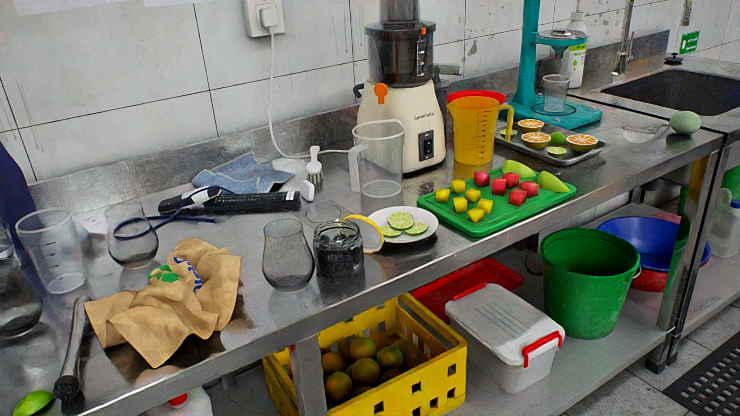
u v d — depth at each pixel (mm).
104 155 1224
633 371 1789
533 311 1585
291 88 1419
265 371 1493
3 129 1100
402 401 1346
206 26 1247
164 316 778
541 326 1529
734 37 2595
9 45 1056
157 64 1218
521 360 1423
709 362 1800
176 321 774
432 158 1310
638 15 2121
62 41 1103
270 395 1527
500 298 1651
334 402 1417
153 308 784
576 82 1855
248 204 1180
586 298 1598
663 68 2036
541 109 1613
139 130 1247
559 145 1405
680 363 1809
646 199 2678
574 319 1657
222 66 1300
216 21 1255
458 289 1917
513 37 1793
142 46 1188
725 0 2434
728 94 1917
